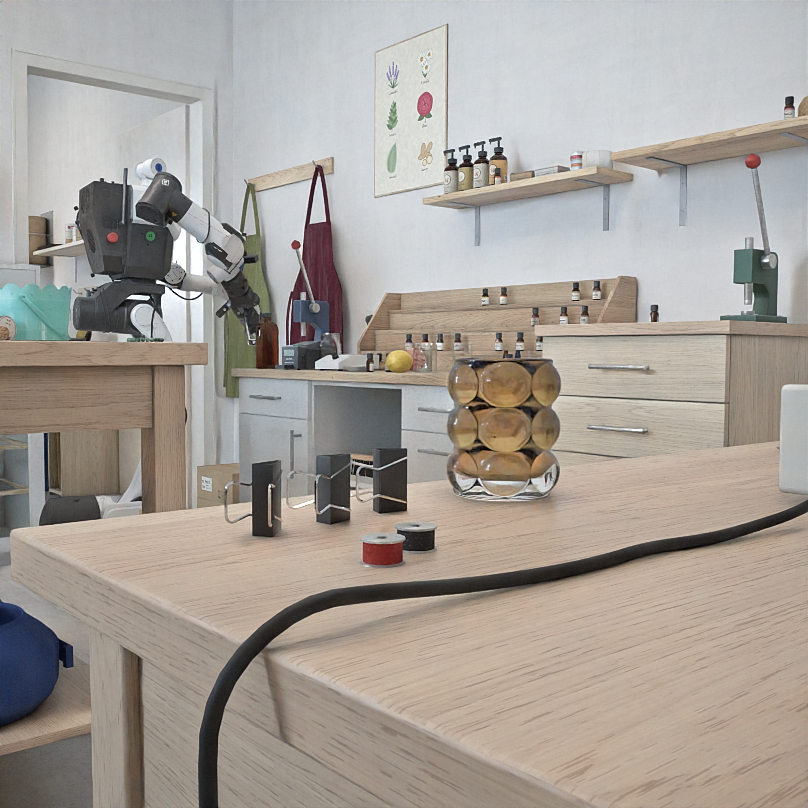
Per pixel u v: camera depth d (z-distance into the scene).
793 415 0.574
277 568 0.399
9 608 1.746
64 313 2.013
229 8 4.629
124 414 1.593
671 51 2.727
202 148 4.557
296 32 4.219
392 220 3.739
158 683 0.438
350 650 0.290
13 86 3.958
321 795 0.336
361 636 0.304
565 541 0.460
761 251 2.311
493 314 3.212
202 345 1.641
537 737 0.224
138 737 0.457
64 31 4.105
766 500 0.591
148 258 3.080
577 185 2.935
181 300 4.775
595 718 0.236
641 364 2.256
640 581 0.379
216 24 4.587
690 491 0.629
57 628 2.804
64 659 1.712
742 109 2.561
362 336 3.570
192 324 4.691
